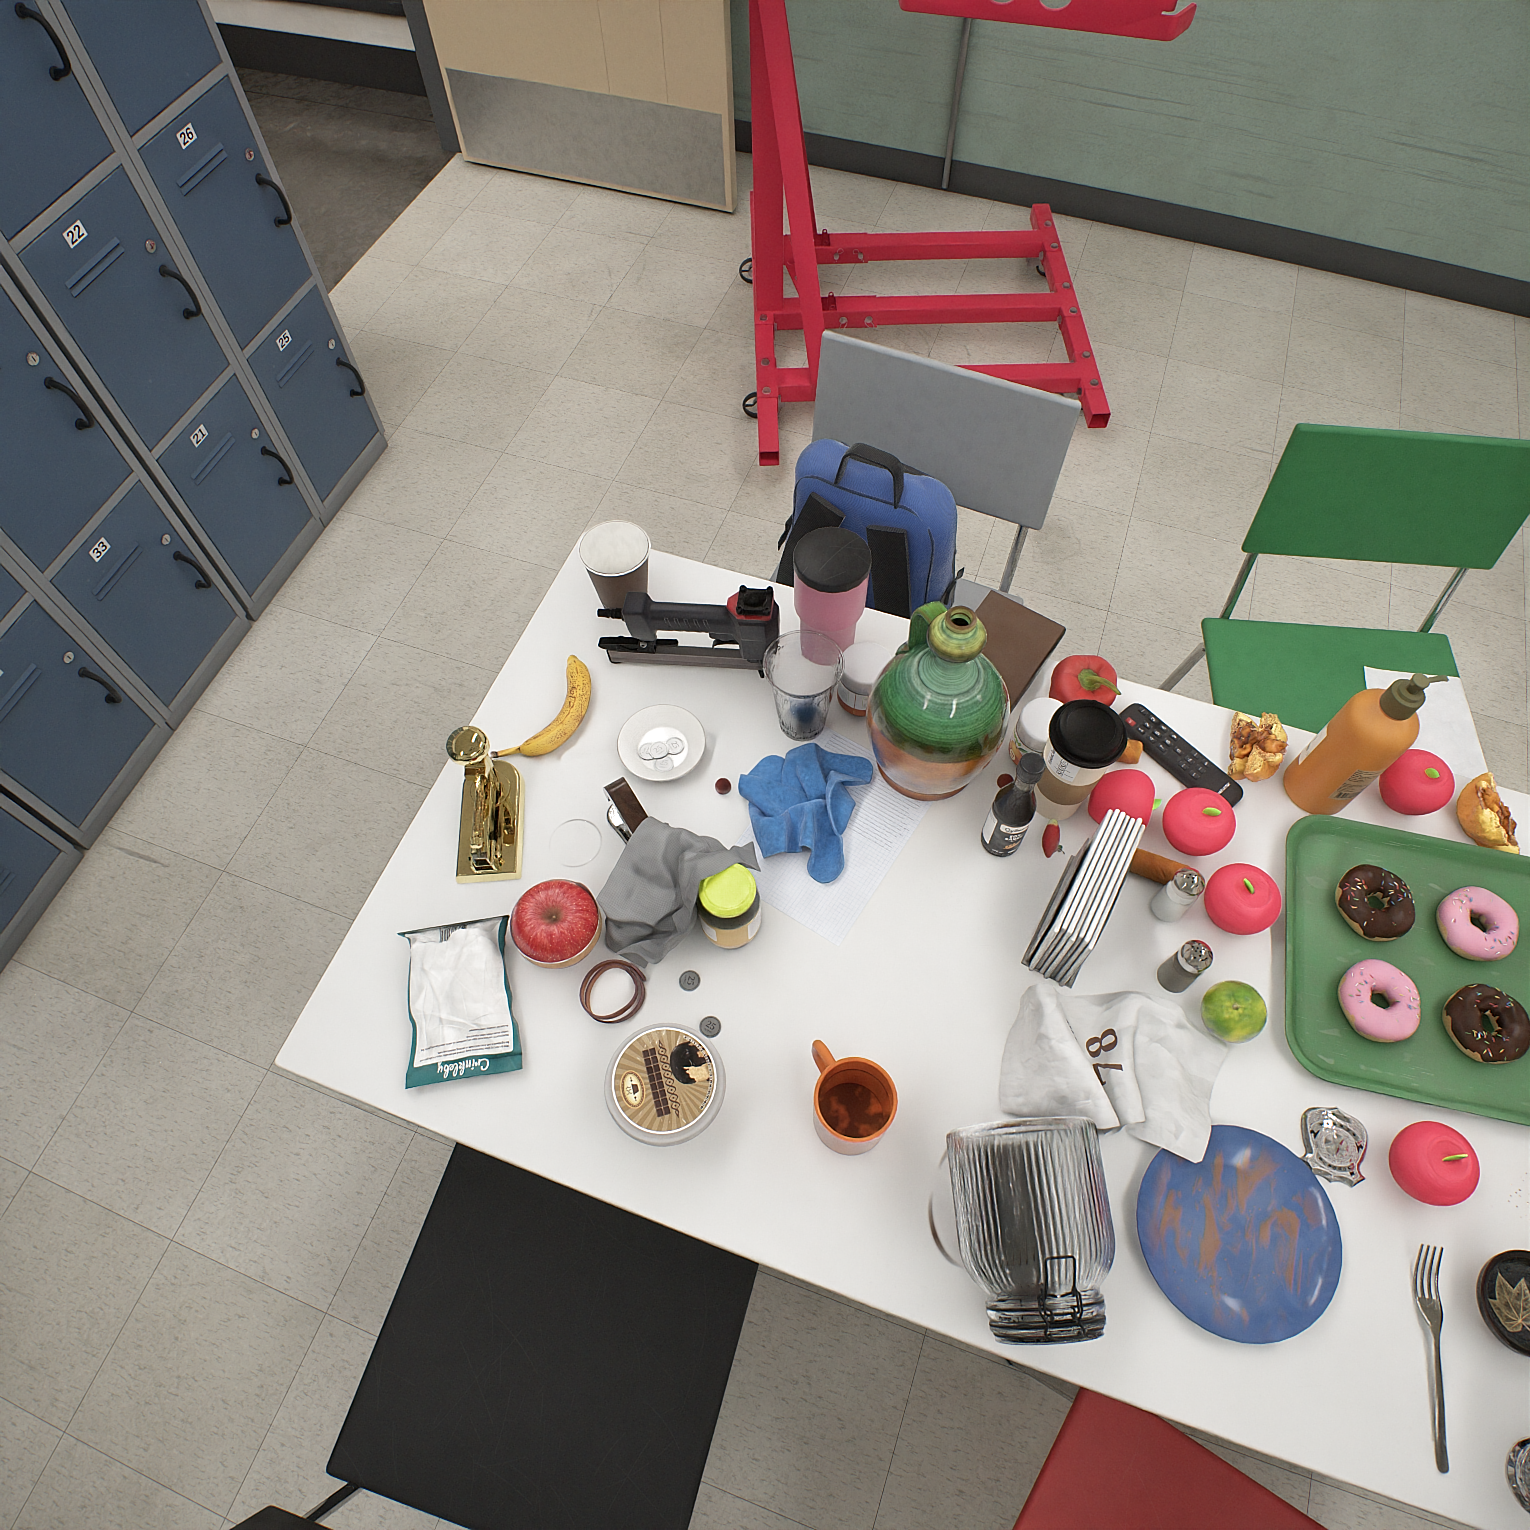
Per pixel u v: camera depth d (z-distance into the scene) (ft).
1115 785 3.790
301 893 6.496
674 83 9.052
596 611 4.519
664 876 3.638
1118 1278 3.186
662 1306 3.994
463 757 3.672
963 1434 5.006
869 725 3.790
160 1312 5.306
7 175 4.816
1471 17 7.500
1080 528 7.923
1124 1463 3.705
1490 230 8.691
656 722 4.182
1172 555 7.780
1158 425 8.479
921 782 3.783
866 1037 3.578
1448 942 3.645
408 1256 5.442
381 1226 5.518
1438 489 4.814
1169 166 9.235
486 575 7.766
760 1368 5.165
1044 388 8.236
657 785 4.084
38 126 4.881
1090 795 3.895
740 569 7.759
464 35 9.331
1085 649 7.354
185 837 6.703
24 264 5.046
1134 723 4.125
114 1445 4.999
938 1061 3.533
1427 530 5.001
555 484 8.224
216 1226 5.520
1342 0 7.718
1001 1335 2.885
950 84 9.304
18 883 6.150
